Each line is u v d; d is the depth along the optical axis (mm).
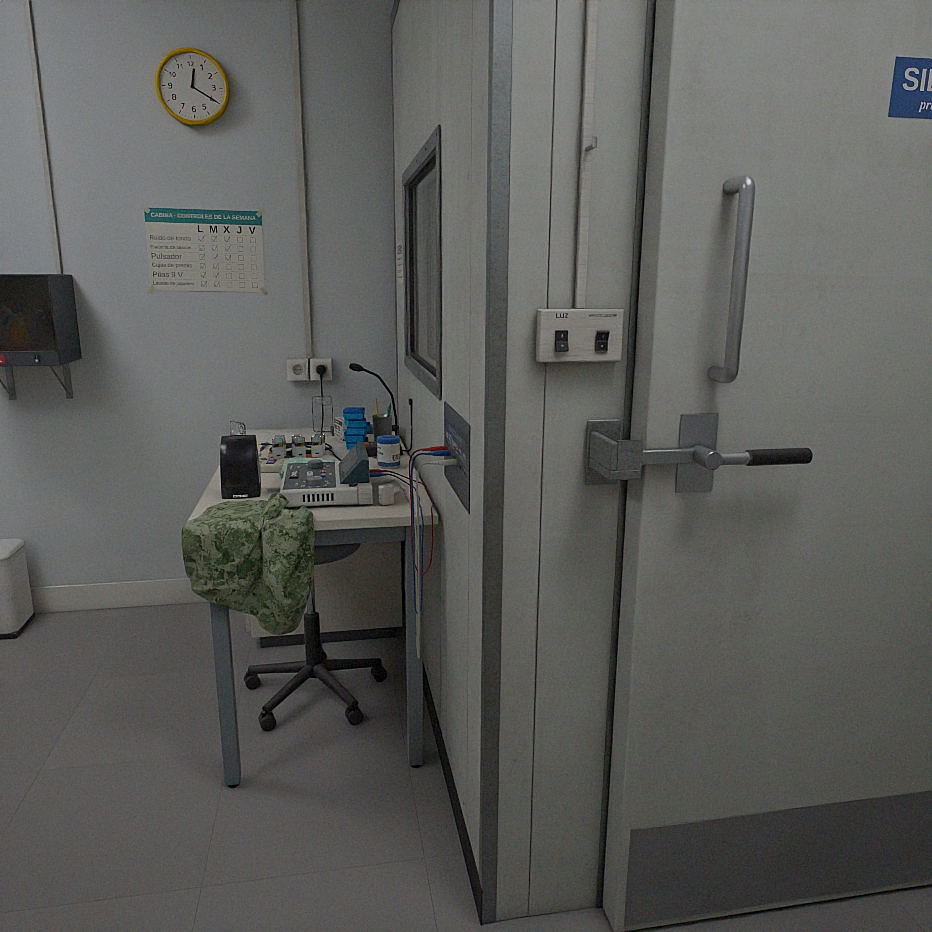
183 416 2954
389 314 3002
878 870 1620
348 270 2934
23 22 2554
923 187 1266
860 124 1220
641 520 1322
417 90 2072
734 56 1159
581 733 1501
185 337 2886
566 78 1201
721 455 1255
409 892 1650
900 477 1395
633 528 1355
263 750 2147
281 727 2258
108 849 1770
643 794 1463
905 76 1214
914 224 1279
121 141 2690
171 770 2057
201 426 2976
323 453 2521
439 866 1723
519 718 1467
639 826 1479
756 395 1303
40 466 2904
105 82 2638
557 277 1274
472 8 1318
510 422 1320
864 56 1195
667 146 1174
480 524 1421
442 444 1863
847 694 1494
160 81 2638
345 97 2786
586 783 1532
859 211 1256
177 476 3005
